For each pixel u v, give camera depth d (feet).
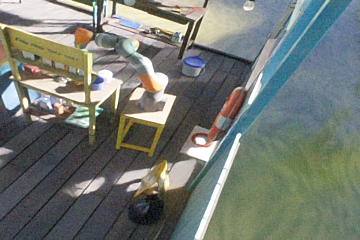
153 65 14.496
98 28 15.402
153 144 9.550
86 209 8.446
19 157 9.246
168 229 8.508
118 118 11.363
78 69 7.671
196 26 15.168
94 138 9.949
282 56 6.889
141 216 7.760
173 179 9.810
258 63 10.929
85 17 16.635
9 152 9.295
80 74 7.654
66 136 10.217
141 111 8.733
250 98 6.336
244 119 6.261
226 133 7.198
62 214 8.203
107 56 14.263
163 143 10.889
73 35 15.012
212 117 12.527
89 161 9.659
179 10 13.440
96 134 10.560
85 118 9.754
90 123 9.089
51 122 10.537
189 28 13.764
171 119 11.924
